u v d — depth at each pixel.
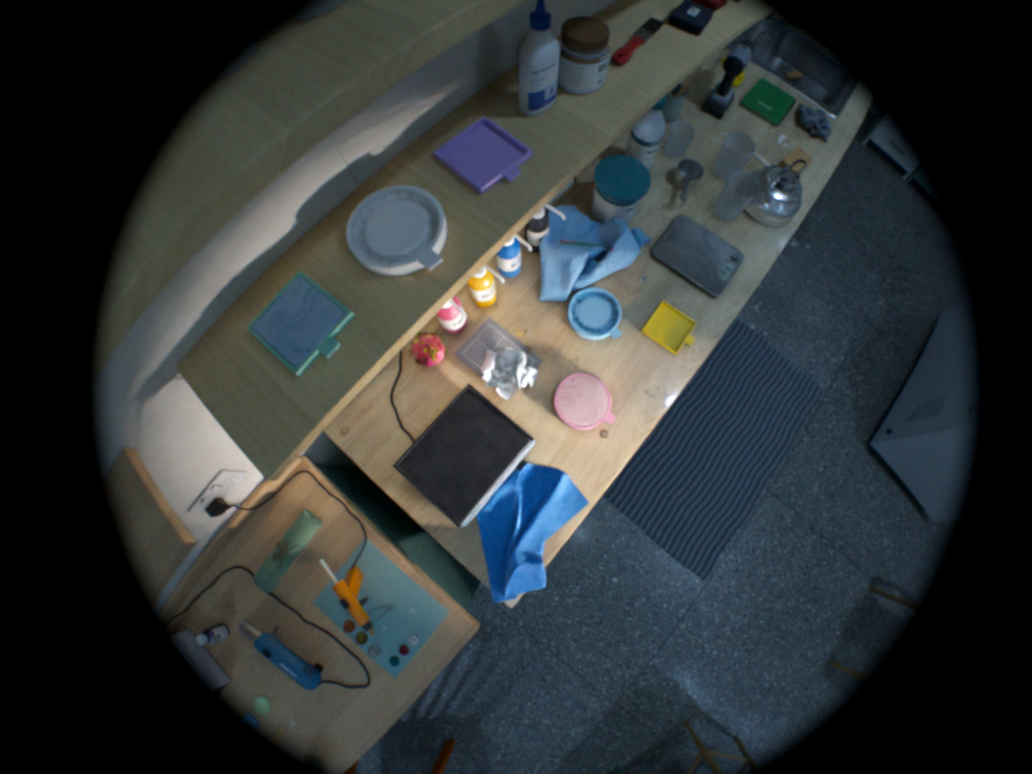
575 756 1.480
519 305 0.997
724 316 1.002
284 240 0.509
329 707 0.777
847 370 1.942
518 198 0.549
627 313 0.998
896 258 2.138
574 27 0.526
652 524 1.729
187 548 0.444
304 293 0.493
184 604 0.815
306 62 0.224
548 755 1.479
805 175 1.137
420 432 0.911
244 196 0.213
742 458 1.811
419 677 0.805
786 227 1.081
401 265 0.493
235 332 0.490
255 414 0.464
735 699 1.544
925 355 1.850
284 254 0.520
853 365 1.950
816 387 1.903
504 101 0.598
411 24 0.233
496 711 1.525
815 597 1.658
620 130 0.598
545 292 0.984
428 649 0.821
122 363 0.400
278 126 0.208
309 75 0.220
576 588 1.663
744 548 1.714
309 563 0.858
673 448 1.816
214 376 0.475
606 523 1.733
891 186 2.294
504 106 0.595
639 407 0.937
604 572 1.681
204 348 0.484
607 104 0.601
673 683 1.565
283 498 0.893
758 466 1.803
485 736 1.496
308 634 0.818
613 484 1.770
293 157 0.223
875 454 1.832
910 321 2.031
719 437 1.834
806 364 1.943
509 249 0.907
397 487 0.879
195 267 0.421
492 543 0.852
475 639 1.600
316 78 0.219
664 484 1.775
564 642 1.605
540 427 0.920
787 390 1.899
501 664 1.577
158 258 0.189
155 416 0.494
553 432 0.918
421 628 0.831
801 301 2.034
